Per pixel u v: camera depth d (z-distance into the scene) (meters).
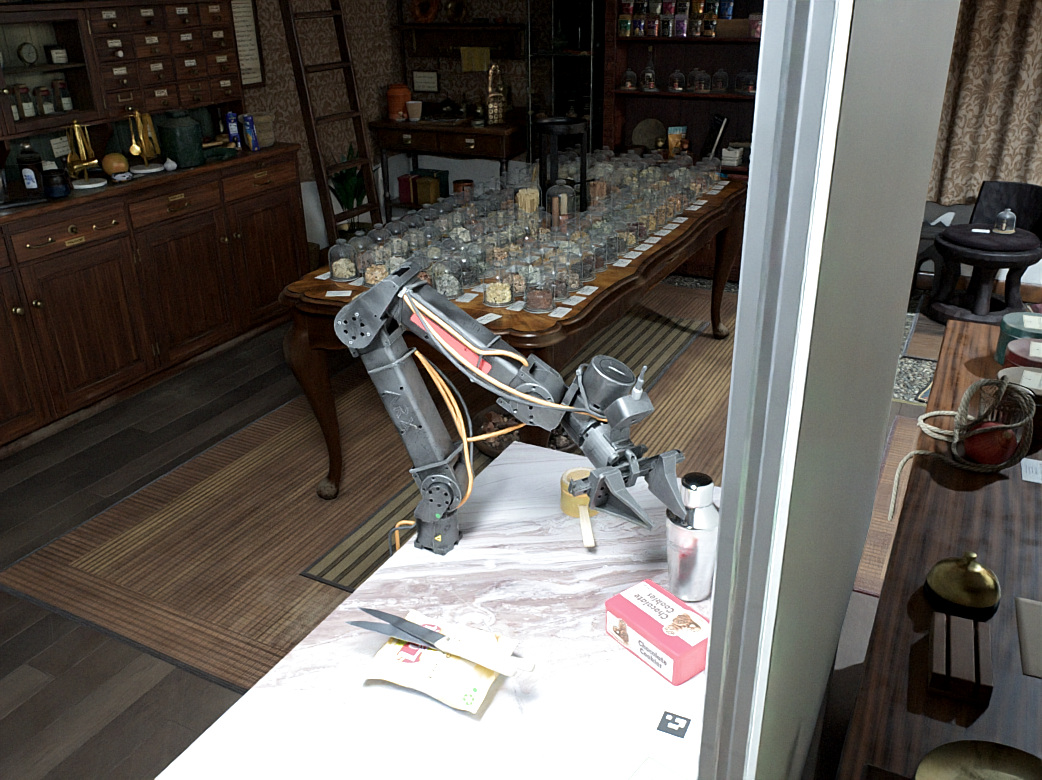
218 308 4.193
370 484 3.178
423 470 1.251
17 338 3.321
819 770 2.014
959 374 1.735
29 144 3.393
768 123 0.387
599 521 1.367
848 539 0.934
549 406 1.093
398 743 0.979
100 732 2.158
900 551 1.214
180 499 3.111
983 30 4.364
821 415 0.505
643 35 4.909
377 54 5.753
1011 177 4.583
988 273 4.280
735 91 4.901
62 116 3.642
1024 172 4.537
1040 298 4.742
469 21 5.669
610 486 1.067
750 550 0.481
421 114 5.853
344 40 4.565
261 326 4.539
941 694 0.970
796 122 0.388
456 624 1.156
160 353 3.930
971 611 1.080
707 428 3.517
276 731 0.998
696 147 5.278
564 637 1.130
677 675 1.041
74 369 3.564
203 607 2.572
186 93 4.170
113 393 3.807
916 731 0.928
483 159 6.000
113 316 3.683
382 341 1.177
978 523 1.271
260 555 2.799
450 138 5.555
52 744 2.126
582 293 2.674
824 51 0.366
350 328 1.165
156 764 2.066
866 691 0.981
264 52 4.885
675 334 4.422
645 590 1.134
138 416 3.725
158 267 3.842
